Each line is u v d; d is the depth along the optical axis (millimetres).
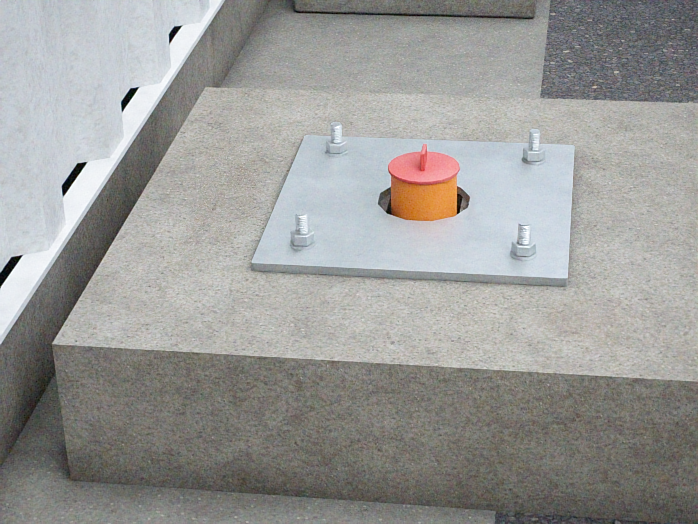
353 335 1290
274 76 2173
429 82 2139
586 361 1246
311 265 1381
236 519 1304
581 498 1287
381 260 1386
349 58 2226
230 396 1289
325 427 1290
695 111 1679
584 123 1658
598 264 1386
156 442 1324
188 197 1526
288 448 1306
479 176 1532
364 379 1262
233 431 1306
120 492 1341
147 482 1346
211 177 1565
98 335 1301
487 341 1277
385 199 1511
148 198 1526
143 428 1319
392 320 1310
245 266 1400
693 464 1254
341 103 1723
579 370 1235
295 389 1276
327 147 1585
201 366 1279
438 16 2370
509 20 2347
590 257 1398
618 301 1328
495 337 1282
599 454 1263
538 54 2221
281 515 1308
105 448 1335
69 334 1304
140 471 1342
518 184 1514
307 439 1299
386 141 1611
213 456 1322
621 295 1337
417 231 1433
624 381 1226
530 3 2336
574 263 1389
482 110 1696
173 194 1533
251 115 1700
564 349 1263
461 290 1351
